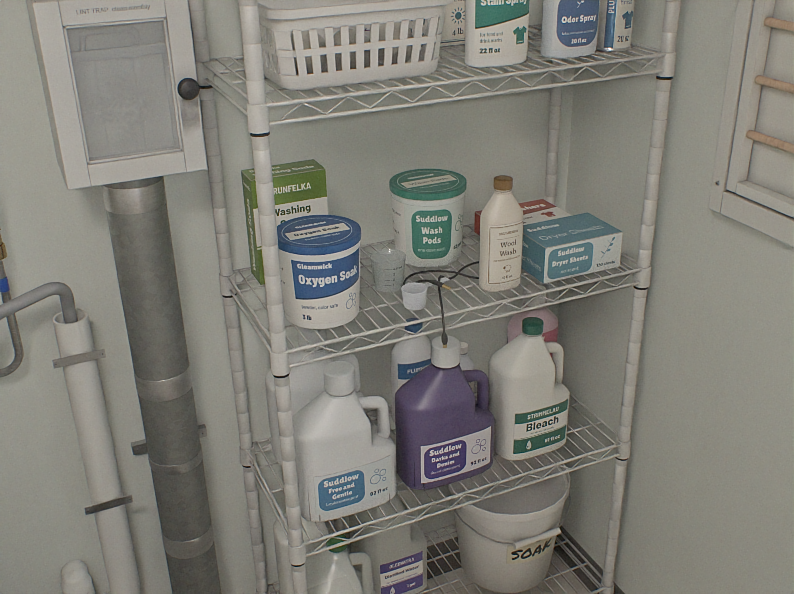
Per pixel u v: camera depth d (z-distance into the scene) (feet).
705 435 5.722
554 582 7.557
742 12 4.601
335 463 5.358
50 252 5.212
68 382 5.375
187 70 4.607
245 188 5.351
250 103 4.165
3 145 4.875
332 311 4.930
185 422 5.614
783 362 4.986
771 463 5.231
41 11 4.219
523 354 5.780
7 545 5.854
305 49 4.280
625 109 5.800
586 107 6.179
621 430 6.173
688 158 5.355
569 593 7.443
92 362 5.365
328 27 4.272
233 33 5.149
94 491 5.721
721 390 5.499
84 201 5.177
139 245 5.022
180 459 5.688
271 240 4.462
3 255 4.954
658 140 5.252
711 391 5.585
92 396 5.428
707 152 5.199
